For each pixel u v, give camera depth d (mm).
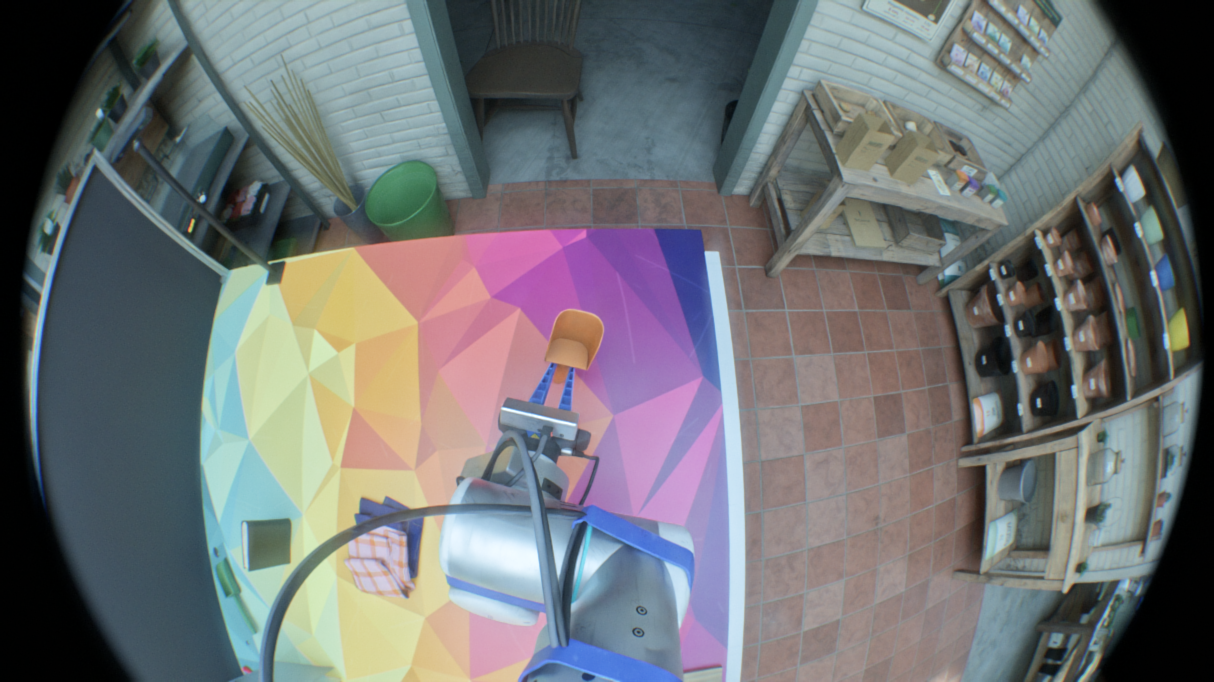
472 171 1594
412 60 989
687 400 728
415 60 990
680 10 2450
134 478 320
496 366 730
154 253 445
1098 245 570
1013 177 1246
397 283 769
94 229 197
